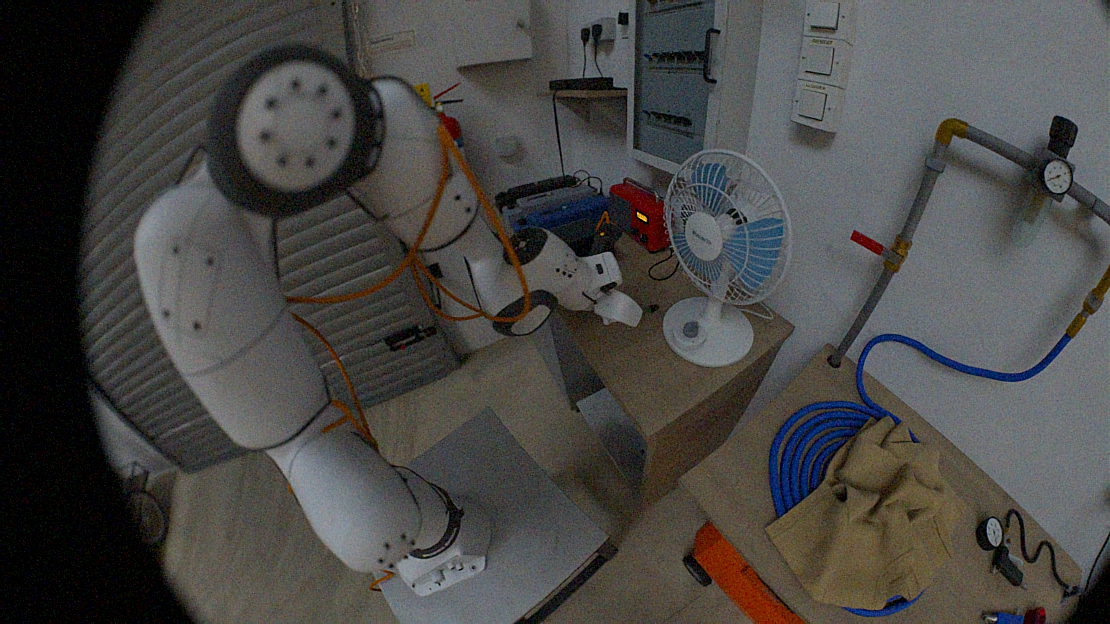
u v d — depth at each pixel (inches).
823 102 15.67
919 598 6.51
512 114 45.76
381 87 6.54
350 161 4.85
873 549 9.52
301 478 5.48
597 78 30.87
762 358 24.57
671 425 19.70
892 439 13.92
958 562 7.01
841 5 11.49
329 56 3.48
